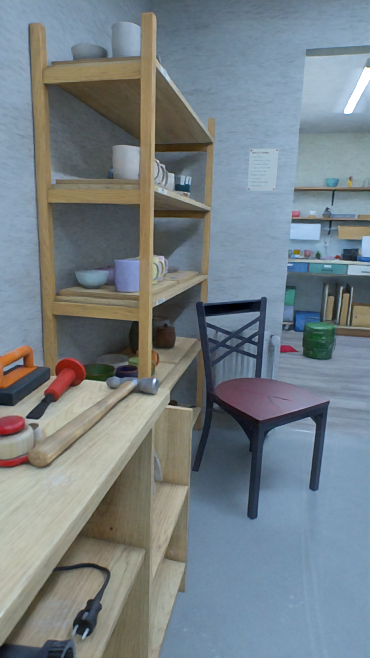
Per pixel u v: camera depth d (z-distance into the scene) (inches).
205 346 76.72
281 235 89.95
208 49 85.53
